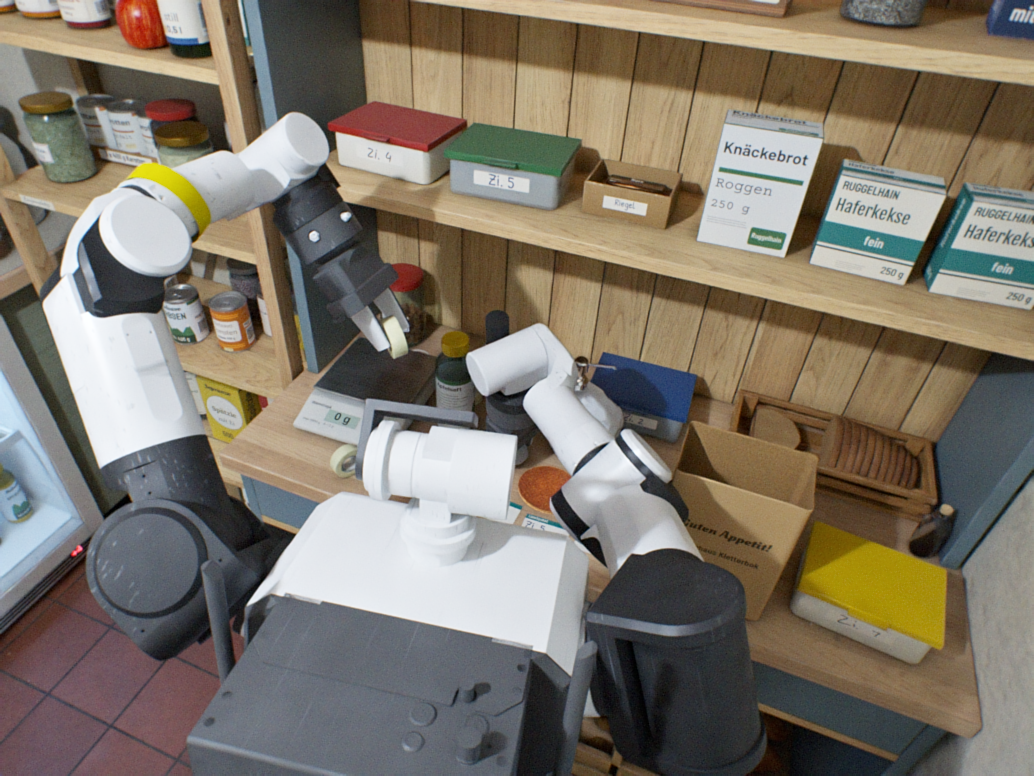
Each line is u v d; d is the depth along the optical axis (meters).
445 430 0.550
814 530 1.026
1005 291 0.893
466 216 1.036
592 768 1.422
